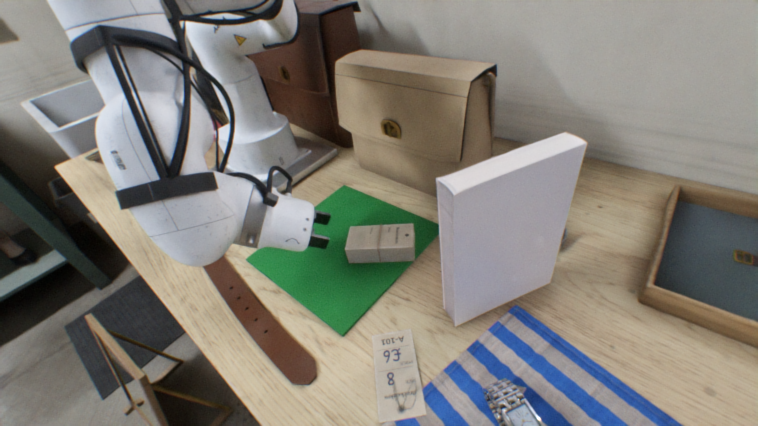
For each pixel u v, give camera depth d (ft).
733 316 1.036
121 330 5.046
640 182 1.683
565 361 1.101
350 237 1.543
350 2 1.944
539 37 1.741
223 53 1.780
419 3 2.057
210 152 2.681
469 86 1.335
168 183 0.945
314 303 1.410
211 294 1.554
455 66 1.449
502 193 0.929
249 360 1.276
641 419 0.954
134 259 1.826
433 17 2.050
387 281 1.439
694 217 1.434
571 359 1.102
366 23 2.398
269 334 1.334
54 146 6.179
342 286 1.455
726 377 1.002
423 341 1.229
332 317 1.346
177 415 3.989
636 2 1.429
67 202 5.680
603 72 1.648
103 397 4.284
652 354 1.080
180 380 4.317
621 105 1.677
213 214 1.078
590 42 1.613
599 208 1.592
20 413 4.308
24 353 5.017
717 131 1.497
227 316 1.446
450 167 1.622
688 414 0.949
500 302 1.277
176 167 0.952
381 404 1.085
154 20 0.971
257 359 1.274
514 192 0.945
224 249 1.165
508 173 0.893
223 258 1.708
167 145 0.949
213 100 3.265
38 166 6.108
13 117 5.681
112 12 0.895
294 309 1.421
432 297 1.363
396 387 1.117
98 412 4.162
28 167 6.015
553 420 0.983
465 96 1.355
